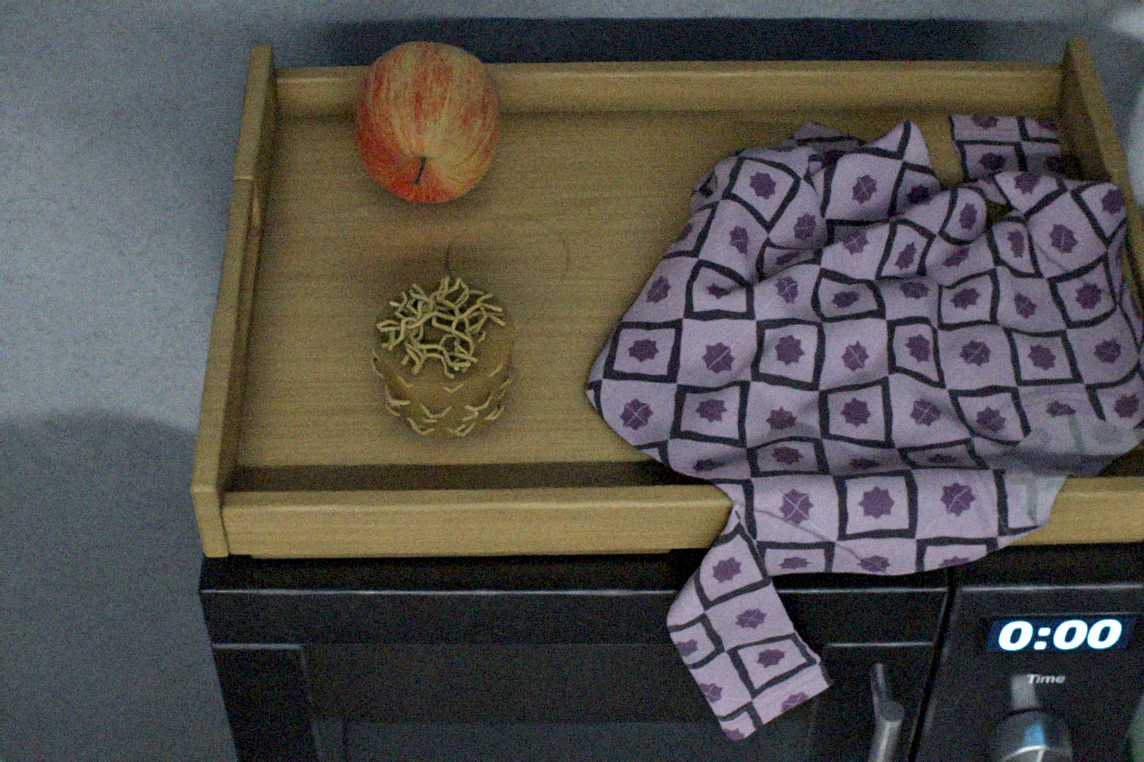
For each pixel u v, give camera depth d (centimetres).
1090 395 96.6
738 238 99.0
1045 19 123.9
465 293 94.7
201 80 127.4
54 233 137.1
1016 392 96.5
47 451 153.8
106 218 136.1
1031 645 96.3
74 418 151.0
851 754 103.4
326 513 89.2
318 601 93.6
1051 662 97.6
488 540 90.8
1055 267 102.2
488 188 106.8
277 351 98.9
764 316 96.7
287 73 109.2
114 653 173.5
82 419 151.1
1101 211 100.4
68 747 184.8
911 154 104.7
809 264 98.4
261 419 95.9
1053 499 89.3
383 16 123.9
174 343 145.1
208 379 91.9
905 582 93.4
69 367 146.9
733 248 98.7
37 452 153.9
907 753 103.5
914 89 110.2
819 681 97.7
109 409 150.3
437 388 91.7
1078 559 94.3
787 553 90.6
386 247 103.8
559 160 108.3
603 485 93.2
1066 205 101.4
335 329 99.9
